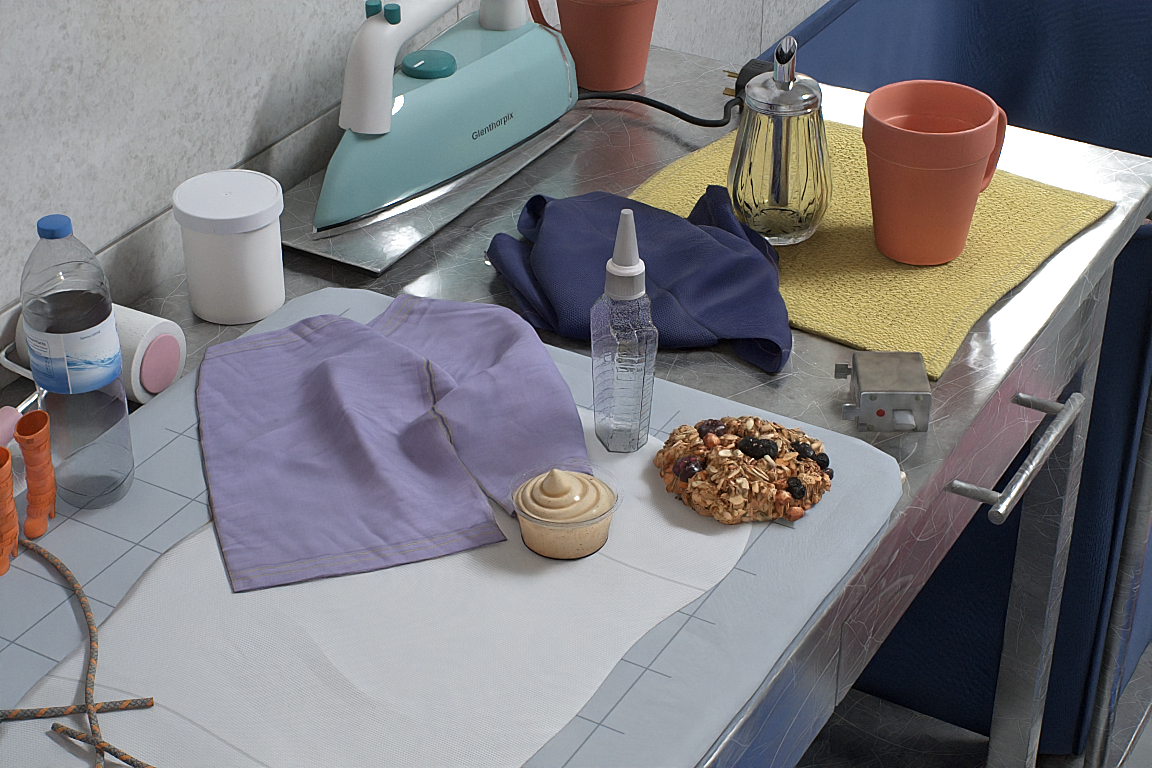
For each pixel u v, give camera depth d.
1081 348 1.646
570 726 1.042
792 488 1.185
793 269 1.477
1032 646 1.843
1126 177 1.606
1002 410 1.478
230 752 1.023
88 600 1.127
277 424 1.270
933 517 1.392
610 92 1.705
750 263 1.420
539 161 1.629
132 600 1.125
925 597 2.027
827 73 2.166
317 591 1.133
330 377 1.280
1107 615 1.955
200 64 1.440
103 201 1.389
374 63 1.471
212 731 1.036
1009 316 1.426
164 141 1.428
